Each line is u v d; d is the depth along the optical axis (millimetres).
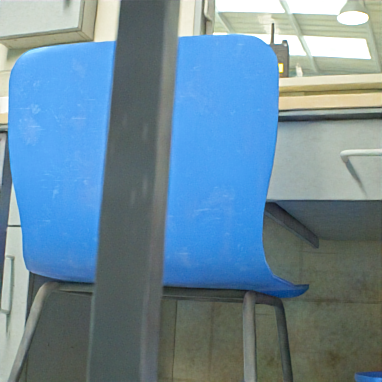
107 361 403
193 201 1041
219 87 1032
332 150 1097
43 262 1145
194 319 1848
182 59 1046
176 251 1060
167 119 441
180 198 1045
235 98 1026
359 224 1393
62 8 2057
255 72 1020
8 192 1311
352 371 1692
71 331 1683
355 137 1088
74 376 1693
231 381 1786
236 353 1795
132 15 440
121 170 423
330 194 1085
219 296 1112
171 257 1065
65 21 2044
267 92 1016
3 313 1495
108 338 406
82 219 1095
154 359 422
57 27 2050
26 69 1127
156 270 423
